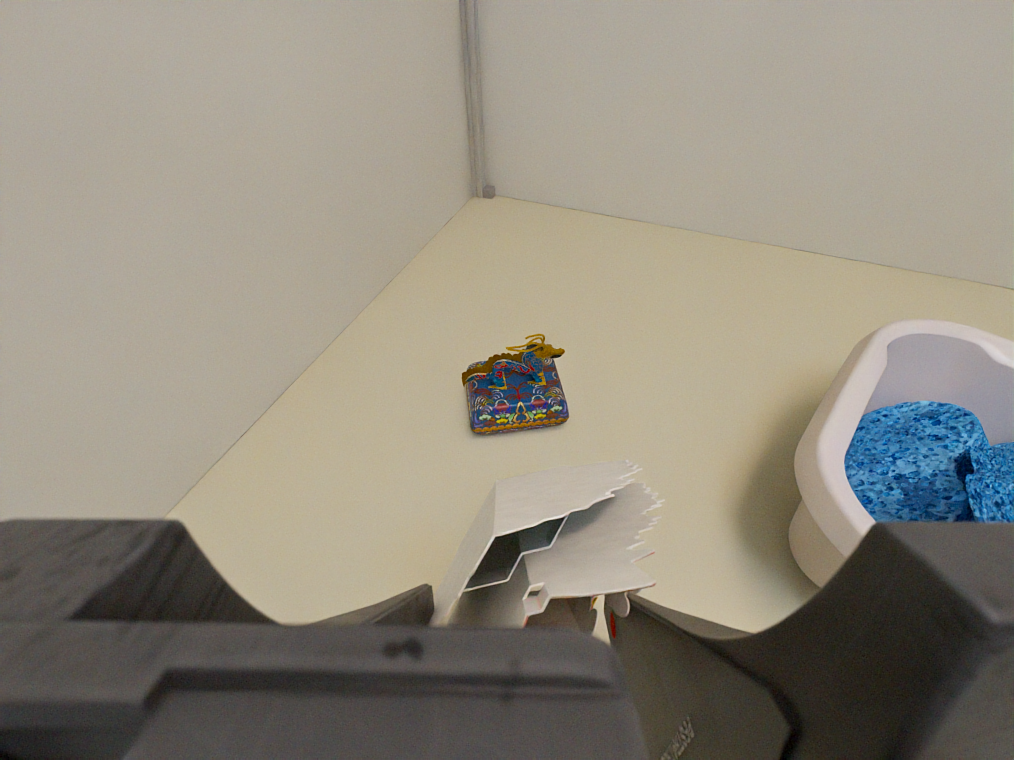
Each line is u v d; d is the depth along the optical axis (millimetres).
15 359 276
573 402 489
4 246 257
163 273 344
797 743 50
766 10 510
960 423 312
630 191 718
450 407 487
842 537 262
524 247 699
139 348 344
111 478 352
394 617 101
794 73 539
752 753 58
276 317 463
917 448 316
